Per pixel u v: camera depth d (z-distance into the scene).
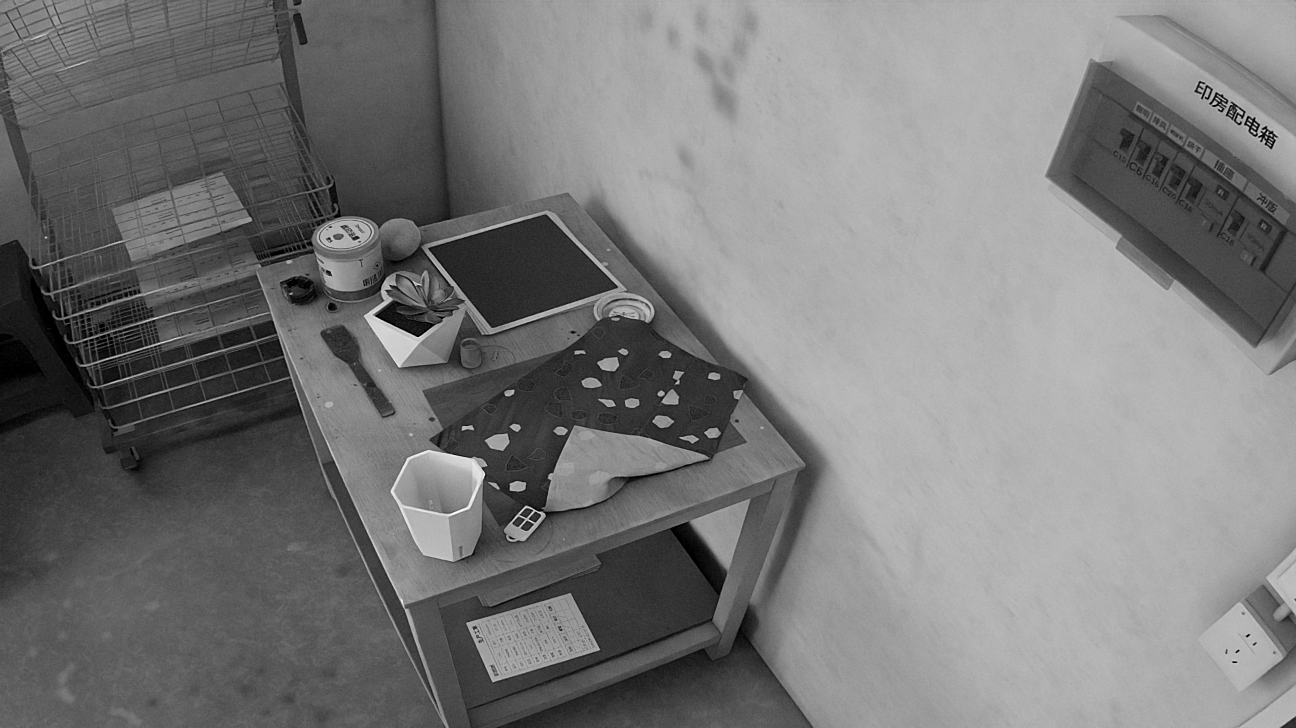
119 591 1.987
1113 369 0.905
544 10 1.806
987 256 1.016
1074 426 0.982
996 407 1.089
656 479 1.402
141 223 1.920
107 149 2.256
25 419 2.318
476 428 1.448
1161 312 0.825
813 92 1.179
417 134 2.706
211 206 2.091
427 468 1.255
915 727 1.505
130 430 2.197
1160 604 0.932
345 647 1.952
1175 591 0.907
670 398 1.504
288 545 2.123
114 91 2.143
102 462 2.243
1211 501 0.833
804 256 1.339
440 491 1.296
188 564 2.060
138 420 2.123
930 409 1.205
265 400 2.261
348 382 1.501
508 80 2.117
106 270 2.531
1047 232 0.923
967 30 0.908
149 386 2.436
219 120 2.367
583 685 1.781
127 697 1.800
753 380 1.605
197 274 2.040
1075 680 1.099
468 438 1.433
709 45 1.347
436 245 1.744
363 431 1.432
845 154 1.172
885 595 1.459
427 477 1.267
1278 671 0.779
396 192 2.831
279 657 1.918
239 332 2.601
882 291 1.209
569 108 1.873
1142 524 0.929
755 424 1.488
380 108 2.581
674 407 1.493
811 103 1.192
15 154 1.957
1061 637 1.103
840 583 1.578
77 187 2.289
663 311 1.659
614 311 1.640
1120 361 0.893
